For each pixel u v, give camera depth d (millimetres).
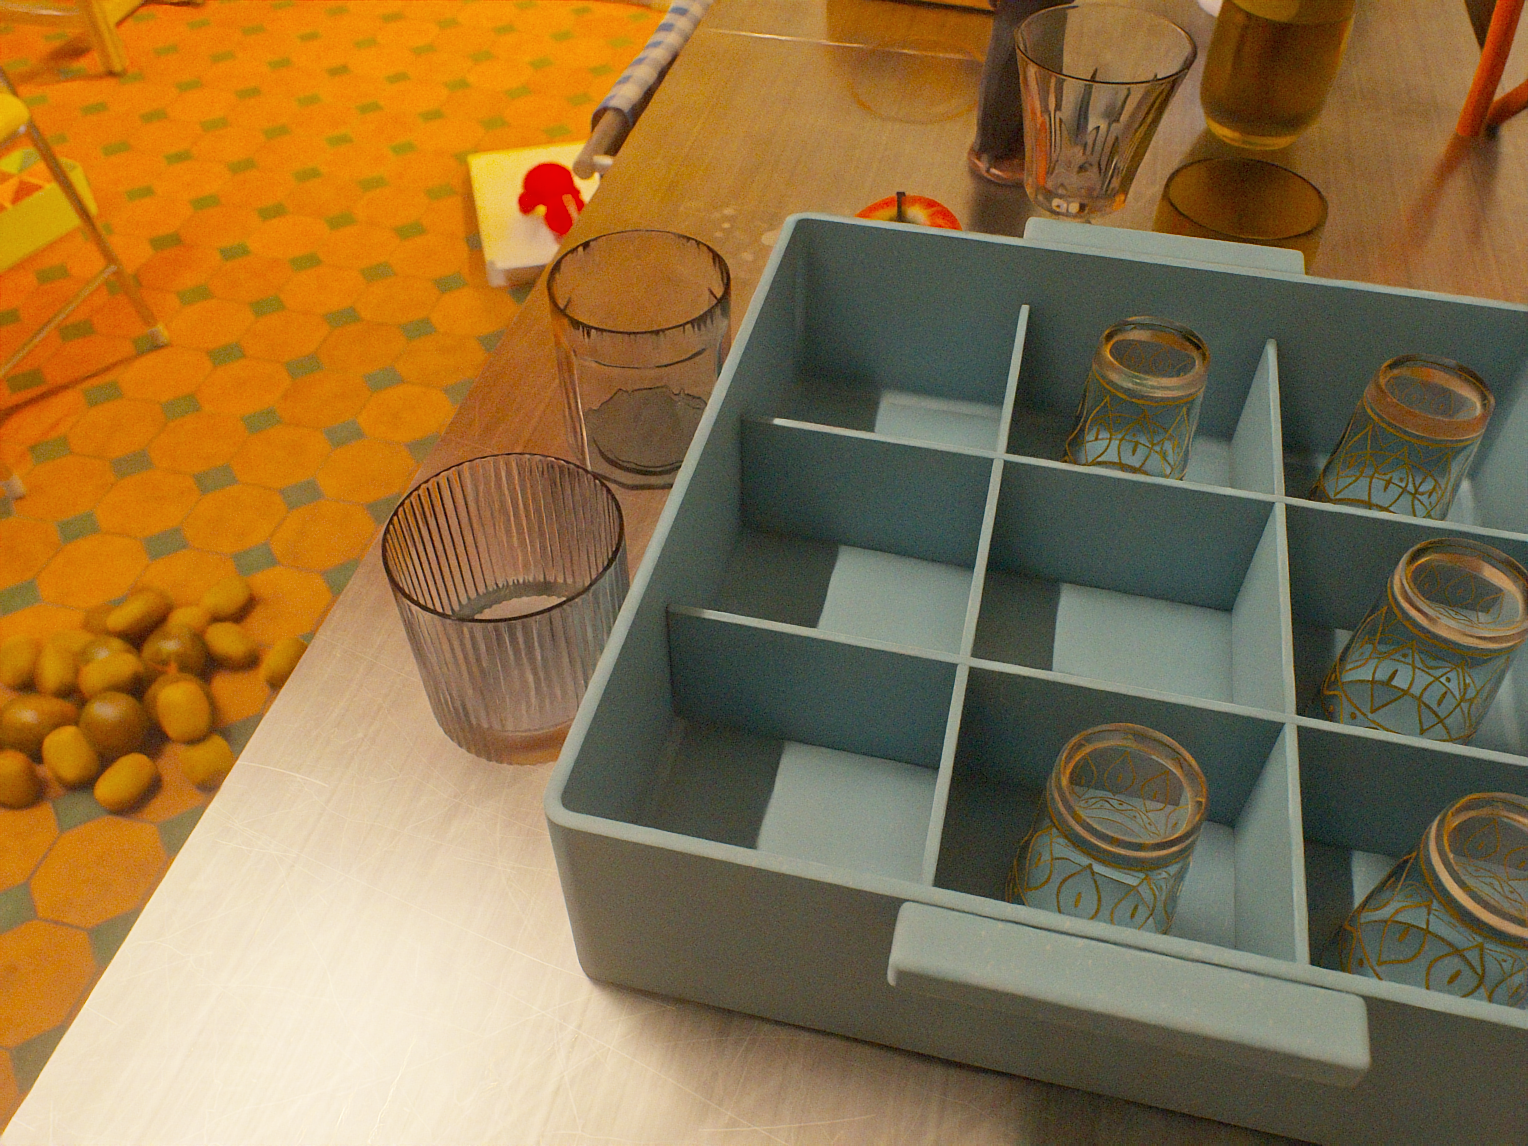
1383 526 490
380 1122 401
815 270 594
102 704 1511
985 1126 401
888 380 630
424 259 2325
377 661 527
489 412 635
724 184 783
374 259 2324
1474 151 815
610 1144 397
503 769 491
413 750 497
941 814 397
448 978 434
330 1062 414
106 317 2200
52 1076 410
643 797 470
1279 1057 319
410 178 2516
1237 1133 400
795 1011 411
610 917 393
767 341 554
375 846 468
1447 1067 343
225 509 1880
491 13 3026
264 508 1882
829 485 541
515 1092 408
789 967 390
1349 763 429
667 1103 405
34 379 2084
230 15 3012
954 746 415
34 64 2838
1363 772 430
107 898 1450
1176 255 554
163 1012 425
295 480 1923
